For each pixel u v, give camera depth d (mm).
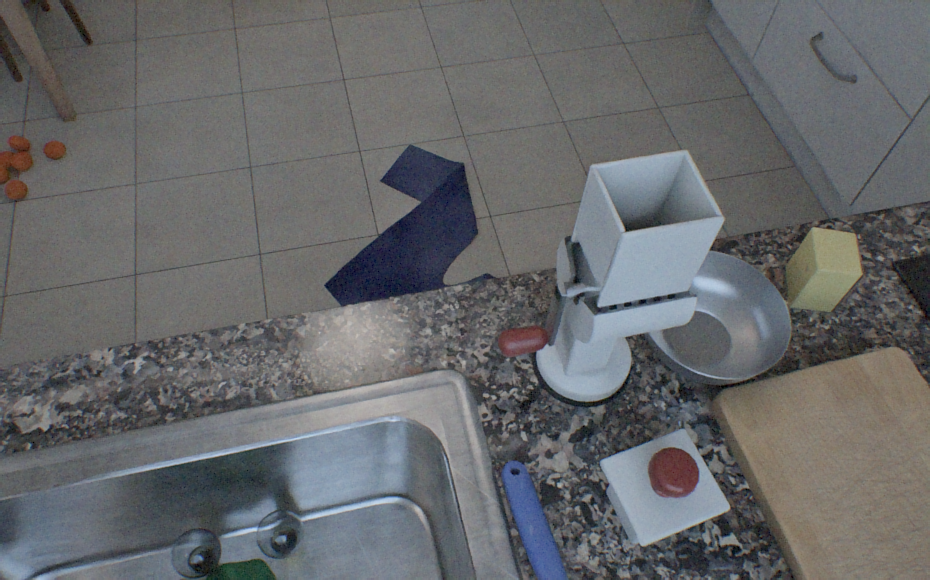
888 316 759
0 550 691
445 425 673
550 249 1928
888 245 811
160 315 1776
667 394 701
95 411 671
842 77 1748
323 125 2145
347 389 688
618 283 540
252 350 711
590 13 2480
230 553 770
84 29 2257
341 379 697
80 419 666
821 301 745
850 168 1818
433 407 683
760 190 2069
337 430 670
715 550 623
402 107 2198
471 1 2492
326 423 670
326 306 1807
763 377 715
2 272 1827
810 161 2062
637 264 524
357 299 1816
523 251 1921
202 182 2010
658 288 560
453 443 664
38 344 1721
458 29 2408
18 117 2118
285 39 2348
